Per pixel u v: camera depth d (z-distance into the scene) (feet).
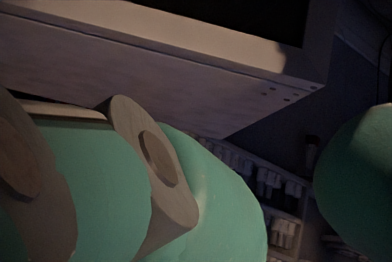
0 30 4.274
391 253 0.399
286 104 4.611
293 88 4.341
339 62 10.636
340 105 10.663
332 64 10.514
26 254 0.217
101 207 0.278
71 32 4.120
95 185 0.276
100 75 4.711
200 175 0.359
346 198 0.413
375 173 0.402
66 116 0.292
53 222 0.238
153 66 4.398
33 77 4.982
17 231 0.216
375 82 11.319
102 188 0.280
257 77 4.301
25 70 4.873
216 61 4.152
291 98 4.496
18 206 0.227
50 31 4.159
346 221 0.416
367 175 0.405
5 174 0.226
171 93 4.799
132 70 4.524
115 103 0.334
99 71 4.643
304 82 4.214
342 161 0.416
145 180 0.315
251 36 4.146
